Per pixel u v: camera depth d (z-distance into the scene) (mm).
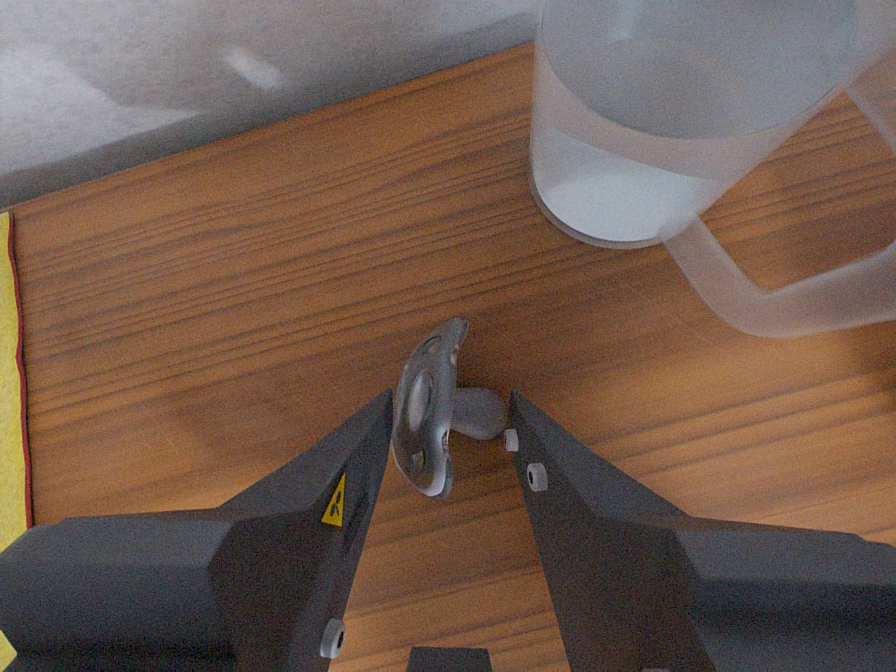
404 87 173
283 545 61
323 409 140
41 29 145
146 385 151
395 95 172
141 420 148
